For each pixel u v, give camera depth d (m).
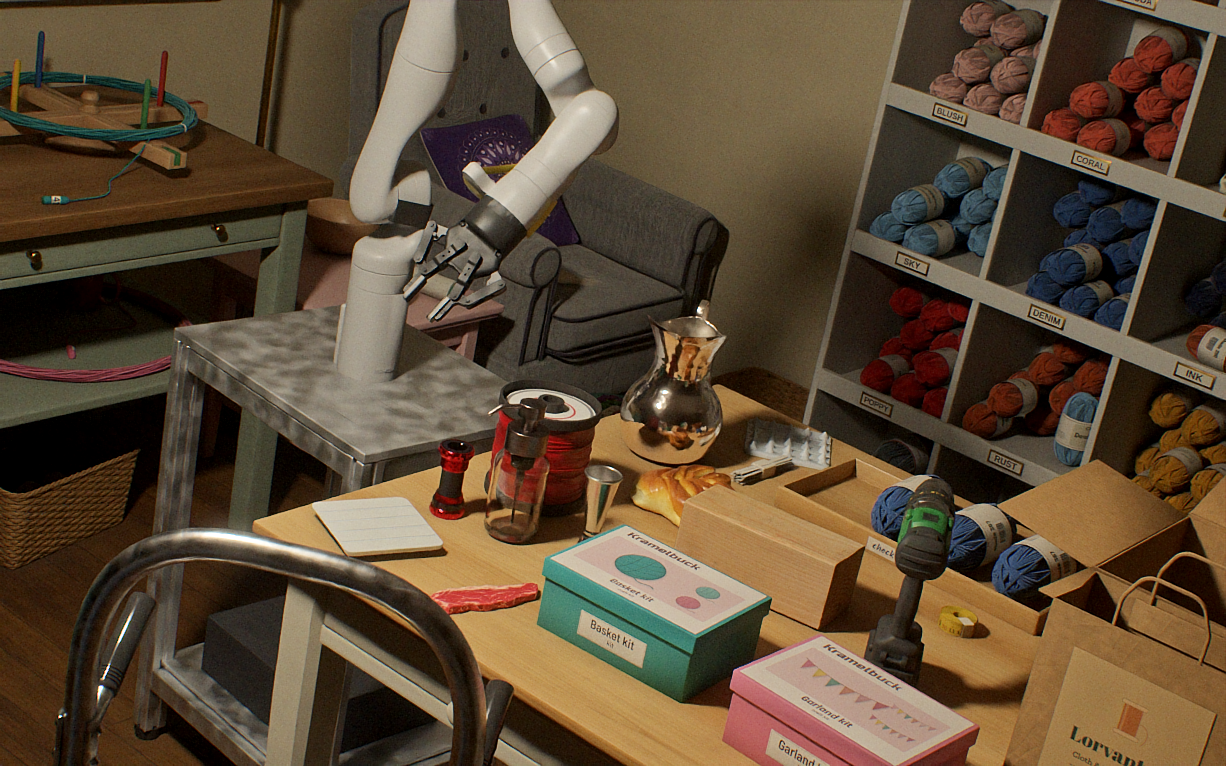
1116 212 3.866
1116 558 2.238
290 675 2.333
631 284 4.458
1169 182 3.550
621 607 2.088
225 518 3.938
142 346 3.714
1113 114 3.721
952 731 1.950
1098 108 3.674
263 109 4.156
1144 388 3.839
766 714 1.968
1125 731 1.901
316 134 4.503
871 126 4.355
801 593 2.277
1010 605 2.384
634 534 2.235
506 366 4.171
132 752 3.133
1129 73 3.763
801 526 2.331
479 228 2.485
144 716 3.149
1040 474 3.823
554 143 2.508
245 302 3.997
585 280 4.416
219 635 3.071
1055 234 4.005
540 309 4.158
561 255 4.124
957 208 4.150
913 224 3.973
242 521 3.868
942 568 2.043
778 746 1.963
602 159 4.868
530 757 2.103
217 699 3.052
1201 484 3.646
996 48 3.850
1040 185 3.861
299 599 2.297
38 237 3.218
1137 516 2.349
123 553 1.811
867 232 4.043
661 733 2.007
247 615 3.110
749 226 4.616
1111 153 3.686
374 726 3.005
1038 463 3.833
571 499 2.446
